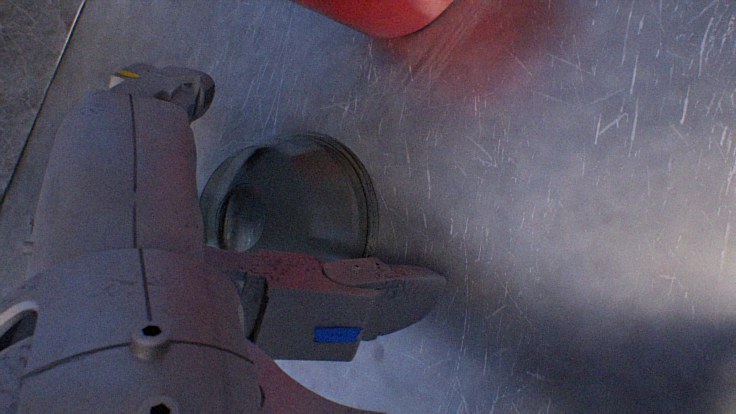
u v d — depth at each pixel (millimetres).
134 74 198
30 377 79
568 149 203
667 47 191
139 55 349
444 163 229
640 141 191
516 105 216
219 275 119
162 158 141
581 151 201
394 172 241
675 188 184
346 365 240
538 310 201
